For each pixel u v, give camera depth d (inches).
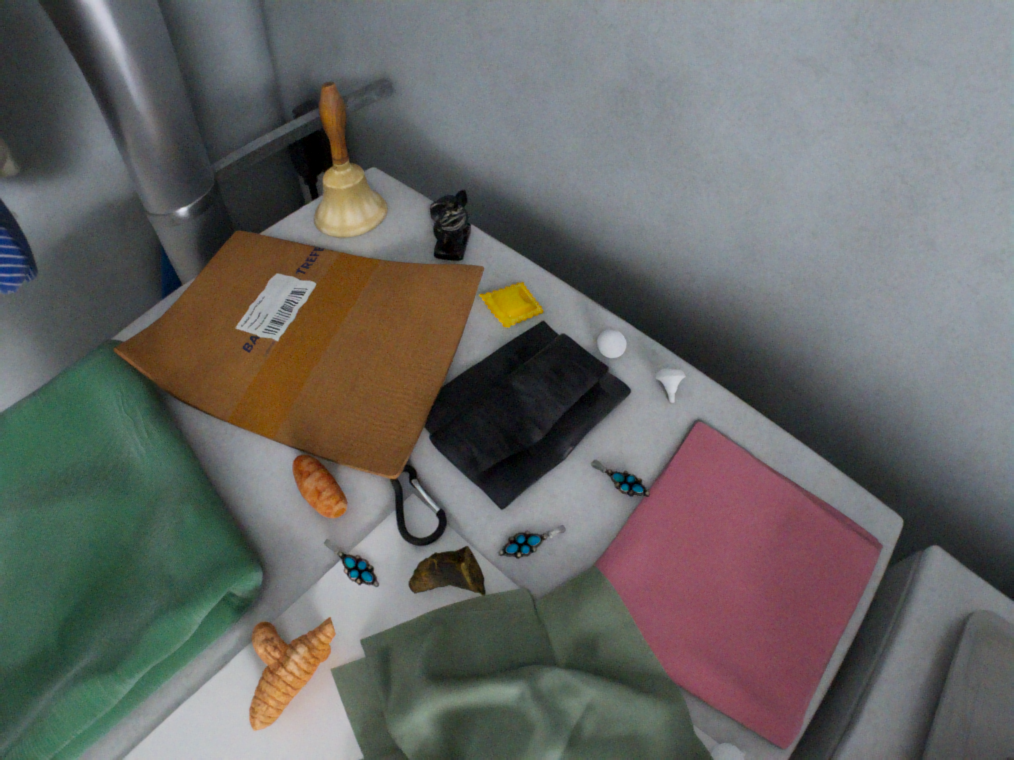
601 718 11.91
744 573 14.77
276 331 19.15
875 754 11.67
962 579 14.52
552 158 25.76
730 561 14.98
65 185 29.88
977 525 19.96
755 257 21.43
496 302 20.28
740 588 14.51
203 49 32.33
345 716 12.24
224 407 17.22
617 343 18.63
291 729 11.88
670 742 11.80
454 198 19.94
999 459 17.59
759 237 20.70
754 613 14.07
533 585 14.66
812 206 18.18
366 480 16.24
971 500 19.59
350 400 17.63
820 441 24.71
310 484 15.01
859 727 12.19
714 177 20.44
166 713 11.72
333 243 22.12
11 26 23.30
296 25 32.22
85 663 11.00
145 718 11.56
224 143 38.86
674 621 13.97
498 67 24.11
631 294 28.02
